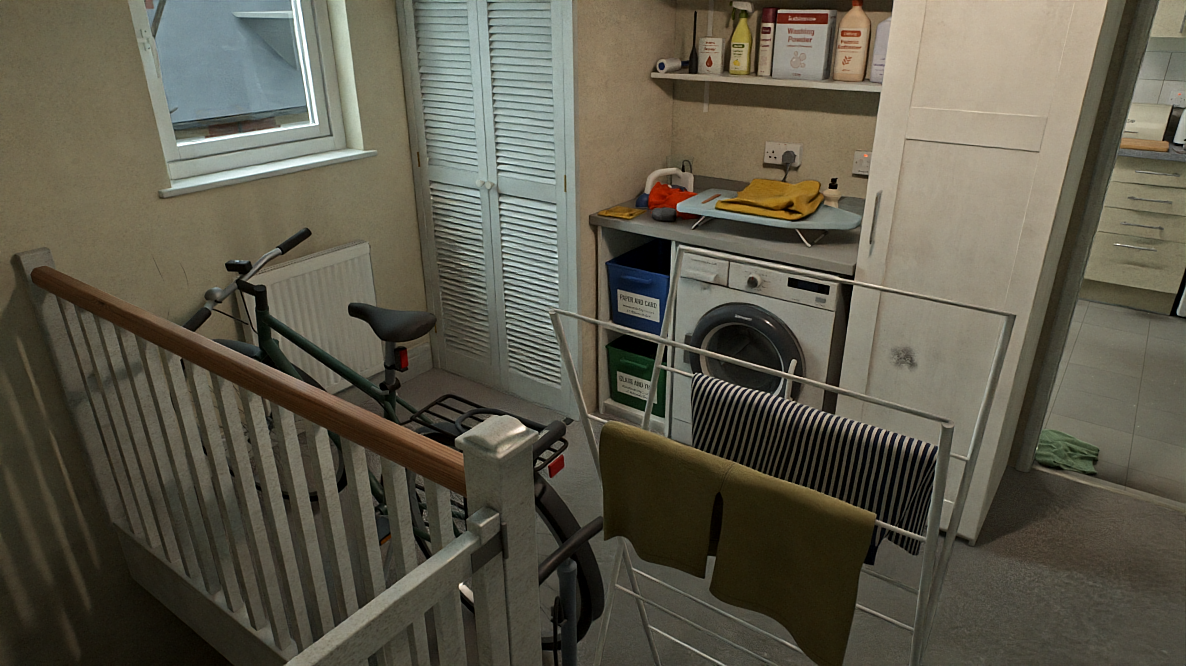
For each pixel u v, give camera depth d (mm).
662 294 2952
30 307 2302
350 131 3151
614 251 3105
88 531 2601
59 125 2251
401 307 3514
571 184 2862
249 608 2135
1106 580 2376
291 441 1666
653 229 2807
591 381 3279
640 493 1260
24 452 2382
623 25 2861
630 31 2906
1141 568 2423
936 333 2339
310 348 2146
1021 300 2160
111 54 2317
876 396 2527
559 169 2875
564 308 3103
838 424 1291
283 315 2923
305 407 1515
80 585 2621
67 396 2408
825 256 2480
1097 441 3108
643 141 3162
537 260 3123
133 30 2350
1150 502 2733
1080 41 1881
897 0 2091
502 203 3129
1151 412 3320
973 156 2114
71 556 2574
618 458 1276
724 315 2707
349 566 1731
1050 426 3218
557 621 1552
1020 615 2244
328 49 3025
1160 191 4087
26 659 2536
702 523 1213
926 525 2625
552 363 3257
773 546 1151
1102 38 1926
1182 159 3955
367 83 3079
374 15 3031
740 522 1147
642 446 1243
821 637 1125
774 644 2150
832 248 2557
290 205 2929
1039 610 2261
